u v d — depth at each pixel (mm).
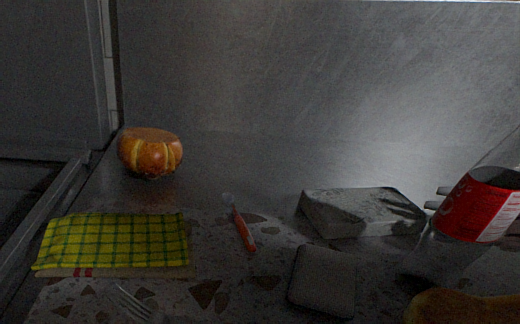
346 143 698
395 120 672
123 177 592
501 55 581
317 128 705
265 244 462
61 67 631
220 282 410
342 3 565
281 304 386
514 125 649
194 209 520
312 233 480
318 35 599
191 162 633
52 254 433
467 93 625
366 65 618
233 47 631
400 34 582
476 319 306
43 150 667
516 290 404
